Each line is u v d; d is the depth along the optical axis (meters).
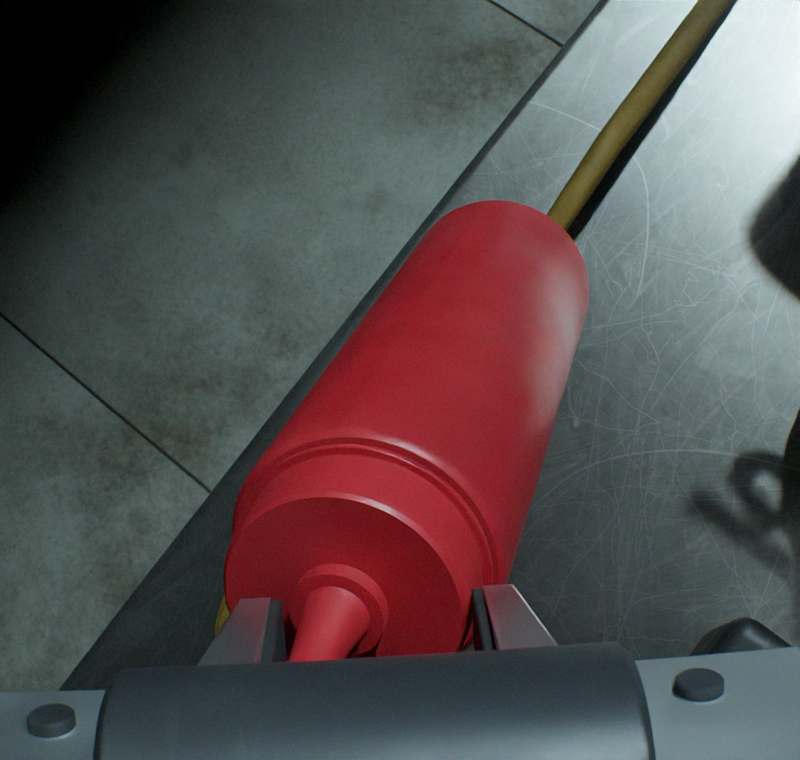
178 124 1.443
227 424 1.359
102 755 0.128
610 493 0.437
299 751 0.128
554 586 0.433
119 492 1.362
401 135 1.397
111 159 1.448
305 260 1.384
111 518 1.358
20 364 1.413
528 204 0.463
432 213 0.469
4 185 1.464
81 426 1.385
